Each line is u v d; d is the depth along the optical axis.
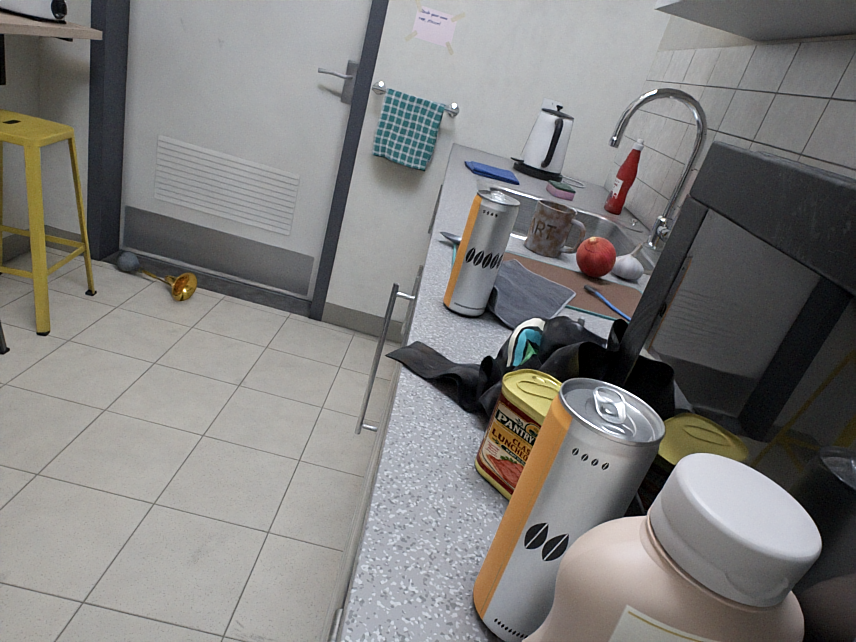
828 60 1.063
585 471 0.282
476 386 0.568
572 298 0.923
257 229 2.639
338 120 2.423
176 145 2.507
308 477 1.725
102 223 2.522
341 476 1.766
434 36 2.130
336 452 1.859
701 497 0.203
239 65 2.359
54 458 1.537
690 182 1.503
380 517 0.401
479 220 0.703
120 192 2.598
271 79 2.373
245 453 1.744
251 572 1.390
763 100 1.253
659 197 1.683
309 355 2.343
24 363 1.839
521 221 1.685
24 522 1.347
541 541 0.304
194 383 1.980
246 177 2.545
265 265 2.707
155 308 2.348
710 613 0.206
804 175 0.312
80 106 2.315
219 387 1.998
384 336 1.093
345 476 1.771
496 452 0.455
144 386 1.896
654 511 0.223
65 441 1.597
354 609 0.332
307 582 1.405
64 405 1.720
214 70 2.373
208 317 2.397
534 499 0.304
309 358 2.323
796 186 0.316
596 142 2.247
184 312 2.381
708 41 1.659
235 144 2.490
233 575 1.369
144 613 1.232
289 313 2.619
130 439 1.669
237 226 2.639
